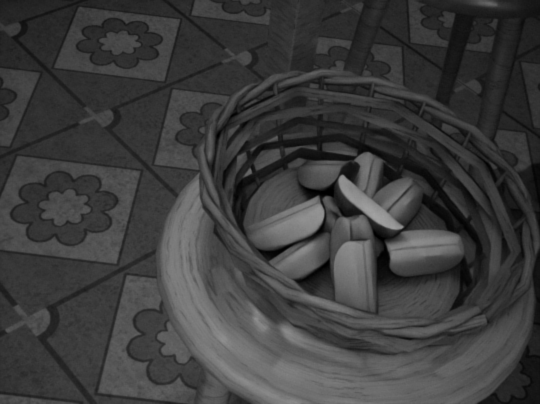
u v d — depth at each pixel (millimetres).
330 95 755
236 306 671
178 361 1168
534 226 647
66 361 1152
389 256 682
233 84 1584
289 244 685
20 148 1419
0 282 1230
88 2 1717
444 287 691
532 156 1524
